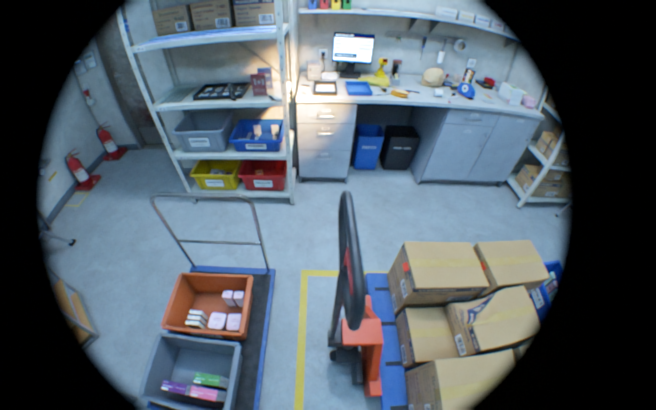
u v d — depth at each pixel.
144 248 1.876
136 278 1.679
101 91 2.392
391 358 1.188
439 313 1.162
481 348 0.856
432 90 1.909
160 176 2.558
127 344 1.336
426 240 1.896
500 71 2.089
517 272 1.089
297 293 1.609
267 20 1.394
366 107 2.490
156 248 1.877
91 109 2.552
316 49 2.112
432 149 2.067
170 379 1.079
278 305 1.551
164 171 2.622
